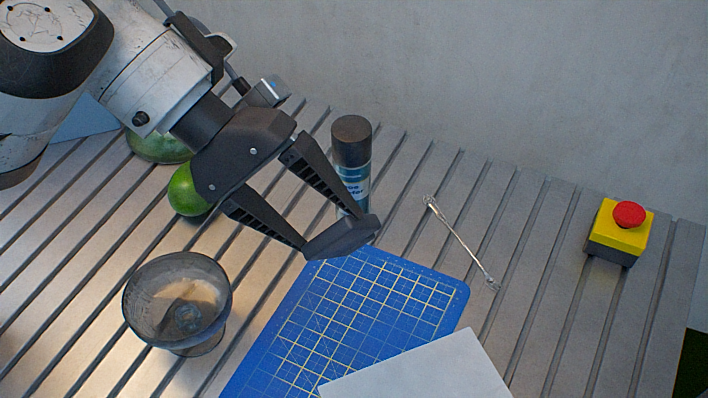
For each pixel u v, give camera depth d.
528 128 1.287
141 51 0.488
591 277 0.871
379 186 0.973
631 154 1.241
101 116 1.021
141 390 0.778
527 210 0.942
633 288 0.860
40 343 0.817
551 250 0.898
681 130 1.154
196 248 0.906
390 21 1.204
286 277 0.875
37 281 0.874
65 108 0.446
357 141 0.769
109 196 0.965
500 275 0.874
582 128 1.236
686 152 1.188
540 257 0.891
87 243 0.912
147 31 0.493
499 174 0.986
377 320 0.831
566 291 0.858
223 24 1.378
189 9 1.381
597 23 1.049
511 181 0.992
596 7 1.028
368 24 1.229
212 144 0.529
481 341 0.826
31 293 0.863
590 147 1.266
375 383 0.778
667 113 1.136
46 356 0.806
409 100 1.350
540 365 0.793
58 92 0.422
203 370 0.793
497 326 0.826
